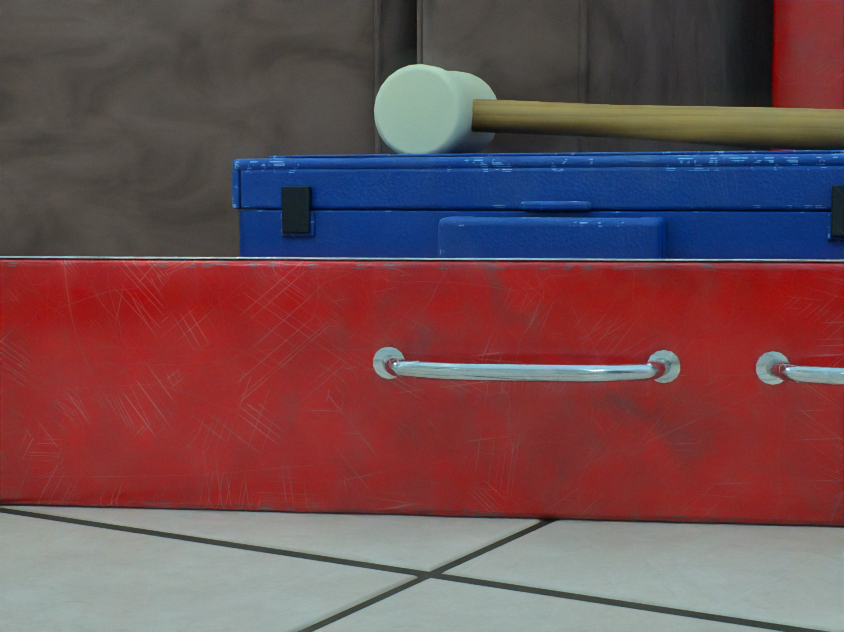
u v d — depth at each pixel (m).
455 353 0.690
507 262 0.685
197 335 0.705
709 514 0.682
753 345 0.672
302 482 0.705
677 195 0.808
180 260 0.705
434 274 0.688
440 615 0.535
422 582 0.581
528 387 0.687
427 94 0.911
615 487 0.686
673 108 0.909
